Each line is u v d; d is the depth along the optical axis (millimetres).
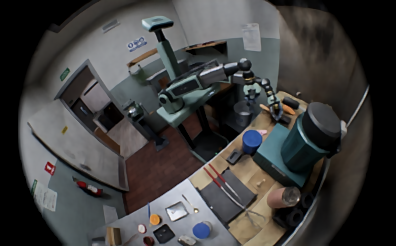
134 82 1512
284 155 309
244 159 511
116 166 1631
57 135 532
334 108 319
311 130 165
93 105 2788
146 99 1803
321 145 141
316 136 150
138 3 717
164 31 1280
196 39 1309
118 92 1420
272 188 352
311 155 172
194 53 1591
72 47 492
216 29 914
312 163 187
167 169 1654
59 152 491
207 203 412
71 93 2086
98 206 746
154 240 340
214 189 426
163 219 442
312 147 162
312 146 162
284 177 294
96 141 1421
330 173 176
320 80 362
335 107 306
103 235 315
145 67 1486
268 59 714
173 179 1497
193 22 1054
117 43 984
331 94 310
